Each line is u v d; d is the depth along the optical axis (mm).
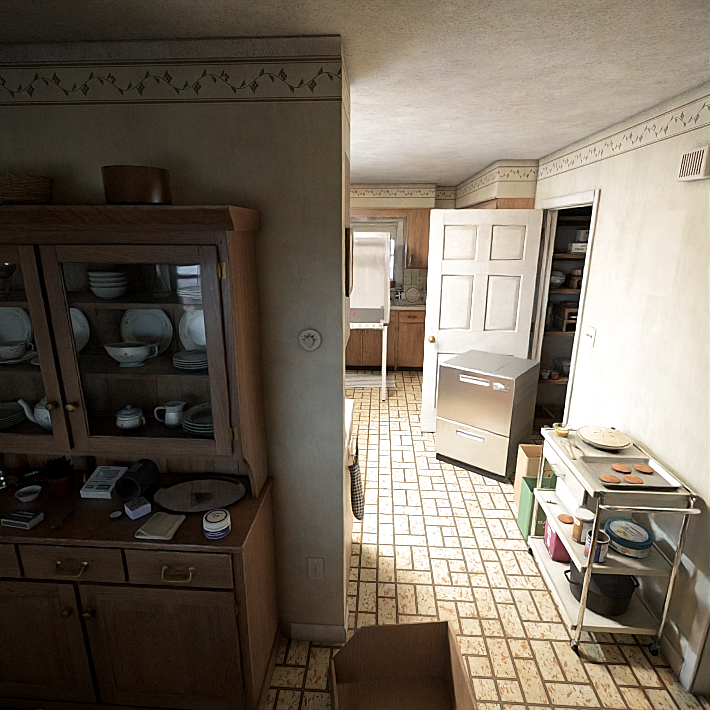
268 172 1538
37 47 1451
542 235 3682
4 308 1703
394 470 3548
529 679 1893
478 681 1884
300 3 1189
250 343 1568
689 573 1858
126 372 1489
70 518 1575
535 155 3540
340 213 1559
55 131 1545
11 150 1572
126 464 1871
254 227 1503
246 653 1595
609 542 2026
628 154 2380
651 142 2176
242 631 1569
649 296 2170
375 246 5460
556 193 3354
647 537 1986
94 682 1667
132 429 1606
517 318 3846
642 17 1263
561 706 1785
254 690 1663
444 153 3459
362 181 5399
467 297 3839
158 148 1539
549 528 2430
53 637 1609
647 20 1280
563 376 4195
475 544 2710
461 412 3436
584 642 2064
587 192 2815
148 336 1694
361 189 5663
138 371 1500
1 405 1753
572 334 3961
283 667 1943
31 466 1903
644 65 1626
